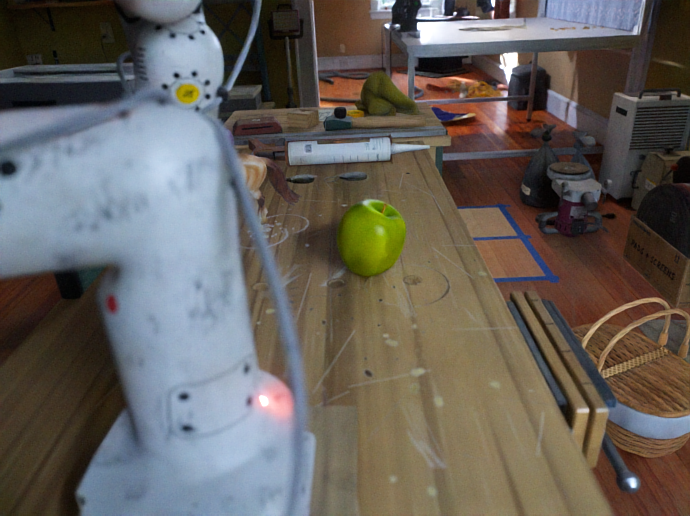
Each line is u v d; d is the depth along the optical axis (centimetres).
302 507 36.6
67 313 66.0
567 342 57.3
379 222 65.9
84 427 48.5
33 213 23.3
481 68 740.4
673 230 203.7
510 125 459.8
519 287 220.7
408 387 51.4
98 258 25.7
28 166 23.1
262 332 60.6
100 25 314.1
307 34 316.2
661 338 153.9
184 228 25.3
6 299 229.8
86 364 56.7
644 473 136.7
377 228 65.7
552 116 482.4
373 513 39.4
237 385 31.1
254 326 61.8
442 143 133.2
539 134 284.6
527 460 43.1
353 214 67.1
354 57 794.7
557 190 253.4
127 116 24.7
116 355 29.2
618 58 371.4
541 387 50.6
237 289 29.6
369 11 763.5
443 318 61.6
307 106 335.2
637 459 140.7
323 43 787.8
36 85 198.8
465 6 767.5
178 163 24.7
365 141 112.5
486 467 42.6
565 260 239.8
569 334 58.8
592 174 293.4
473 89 600.8
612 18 323.7
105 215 24.0
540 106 506.8
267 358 56.3
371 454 44.3
